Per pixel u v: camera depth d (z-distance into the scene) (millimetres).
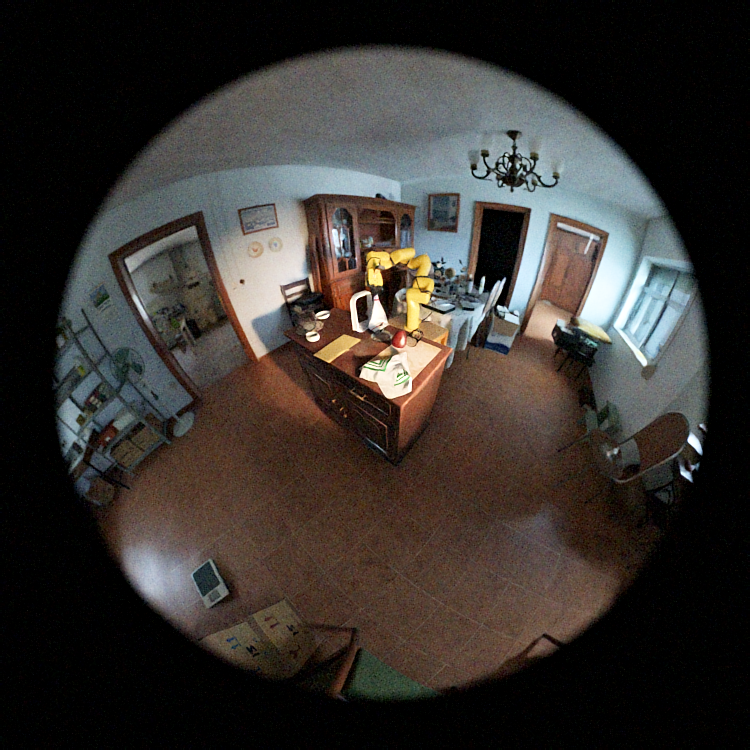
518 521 826
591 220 925
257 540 787
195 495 912
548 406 1528
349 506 1042
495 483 1073
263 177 1108
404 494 1098
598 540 460
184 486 938
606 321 1408
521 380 1852
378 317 1062
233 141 452
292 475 1193
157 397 1106
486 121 458
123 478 686
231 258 1414
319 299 2172
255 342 2134
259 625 237
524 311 2387
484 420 1503
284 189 1364
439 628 398
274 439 1426
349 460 1305
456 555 751
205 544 643
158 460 1039
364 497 1091
